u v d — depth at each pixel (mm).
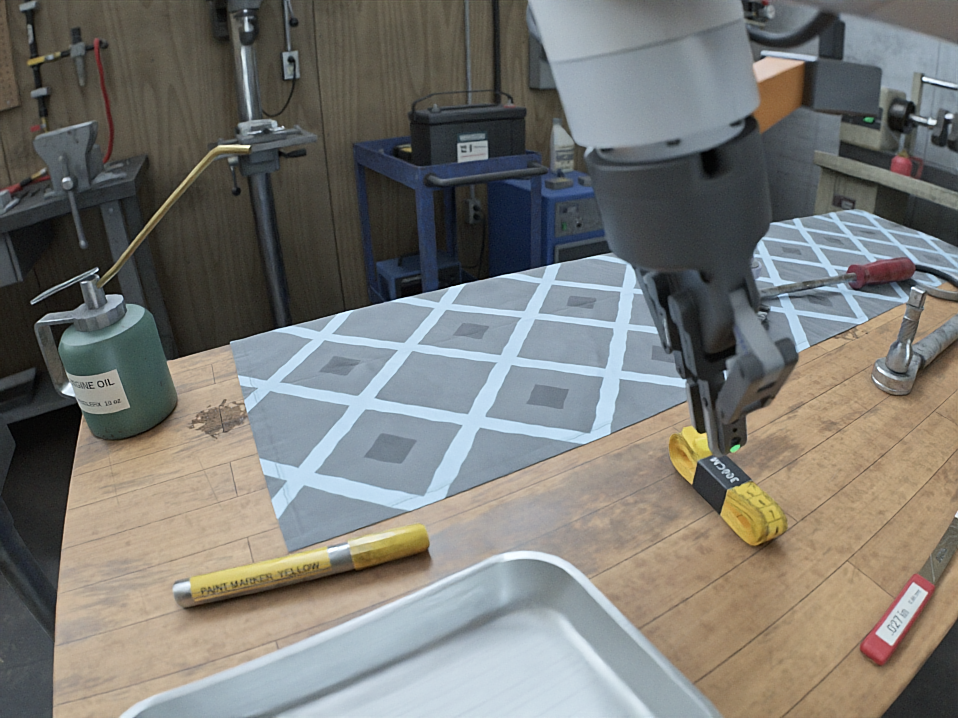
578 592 248
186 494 349
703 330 245
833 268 693
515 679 233
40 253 1437
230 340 2262
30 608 461
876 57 2167
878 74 194
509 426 411
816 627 250
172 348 2038
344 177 2201
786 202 2957
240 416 427
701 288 228
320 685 223
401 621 239
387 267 2260
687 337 252
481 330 541
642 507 337
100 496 343
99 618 257
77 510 329
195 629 259
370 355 505
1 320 1718
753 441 387
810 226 865
